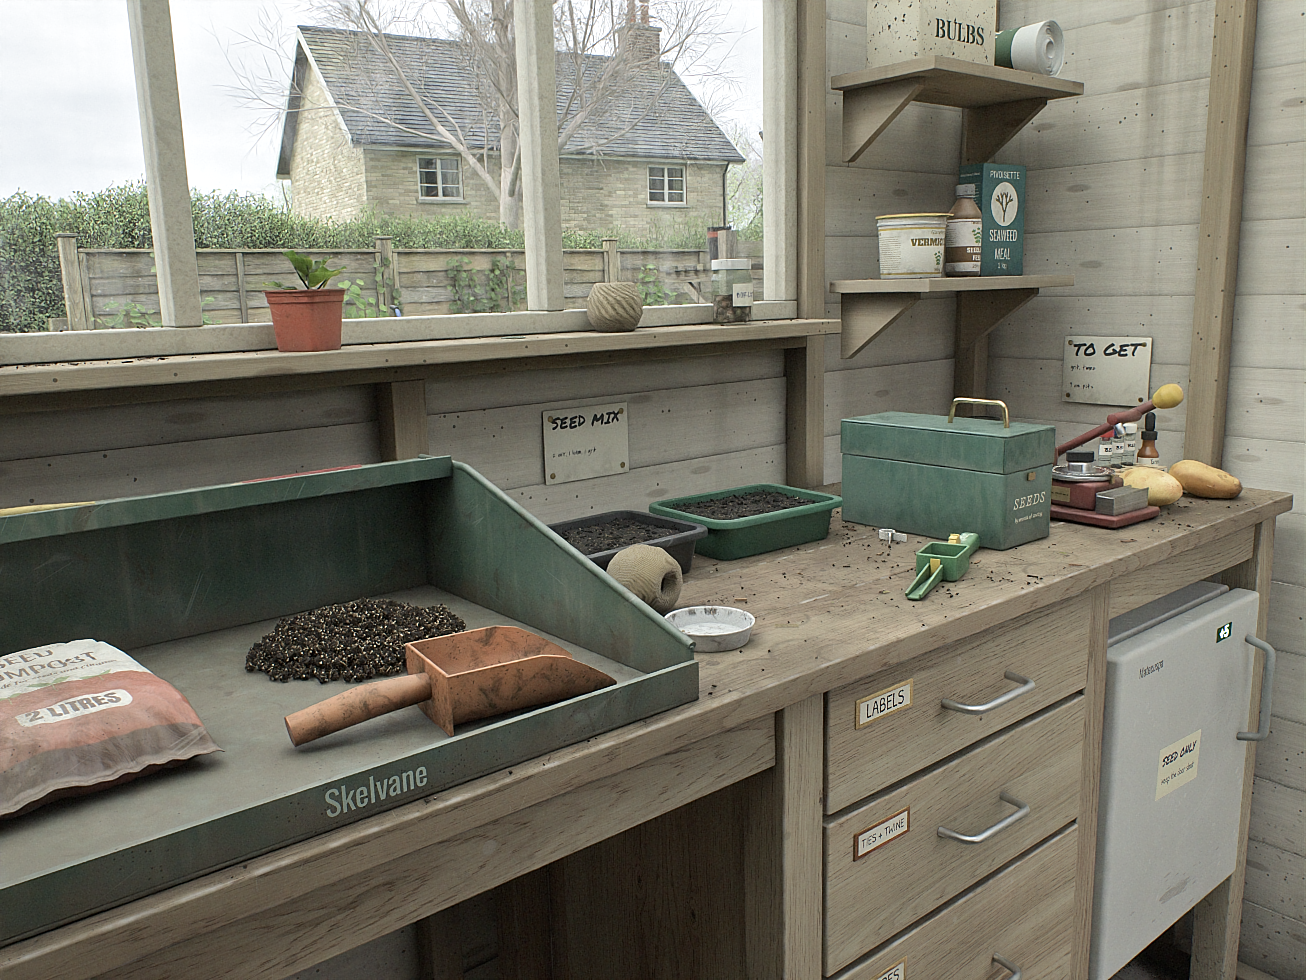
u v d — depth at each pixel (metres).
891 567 1.278
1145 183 1.805
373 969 1.429
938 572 1.198
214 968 0.665
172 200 1.118
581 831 0.844
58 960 0.578
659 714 0.864
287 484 1.041
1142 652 1.401
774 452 1.795
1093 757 1.373
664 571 1.089
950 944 1.199
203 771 0.770
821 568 1.287
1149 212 1.808
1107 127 1.841
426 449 1.325
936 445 1.393
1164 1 1.742
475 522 1.135
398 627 1.012
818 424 1.789
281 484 1.037
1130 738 1.410
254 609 1.113
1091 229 1.891
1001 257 1.864
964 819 1.183
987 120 1.905
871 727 1.050
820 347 1.766
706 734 0.879
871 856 1.079
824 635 1.045
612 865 1.324
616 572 1.096
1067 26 1.872
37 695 0.770
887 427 1.448
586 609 0.996
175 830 0.627
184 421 1.183
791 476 1.812
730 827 1.137
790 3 1.648
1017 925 1.294
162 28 1.091
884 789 1.097
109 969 0.596
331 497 1.151
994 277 1.714
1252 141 1.672
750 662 0.976
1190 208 1.757
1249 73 1.646
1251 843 1.824
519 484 1.480
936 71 1.571
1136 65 1.790
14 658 0.851
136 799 0.730
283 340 1.158
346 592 1.177
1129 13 1.788
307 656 0.958
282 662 0.959
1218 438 1.749
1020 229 1.884
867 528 1.486
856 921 1.077
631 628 0.946
